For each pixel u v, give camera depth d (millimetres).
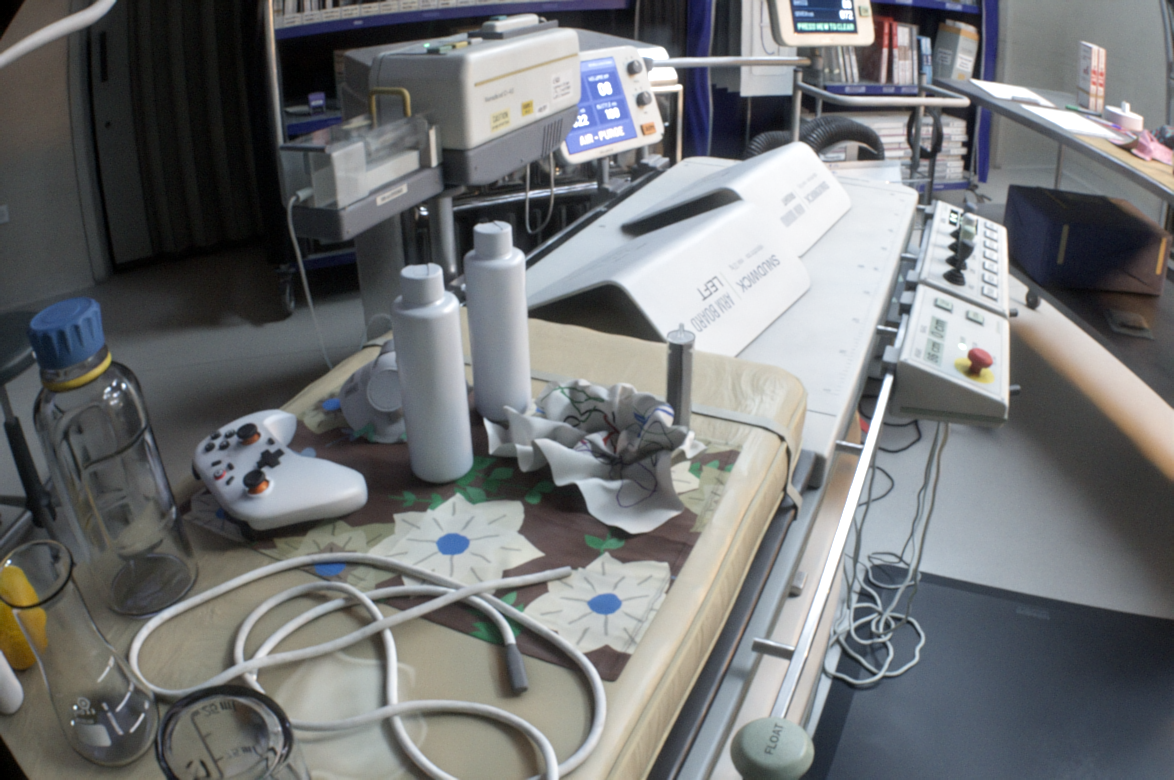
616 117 1580
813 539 983
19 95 2811
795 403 800
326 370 2662
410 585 574
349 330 2912
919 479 2143
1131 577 1753
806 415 911
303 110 2915
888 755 1388
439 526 630
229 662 503
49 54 2801
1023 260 2283
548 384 756
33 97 2859
